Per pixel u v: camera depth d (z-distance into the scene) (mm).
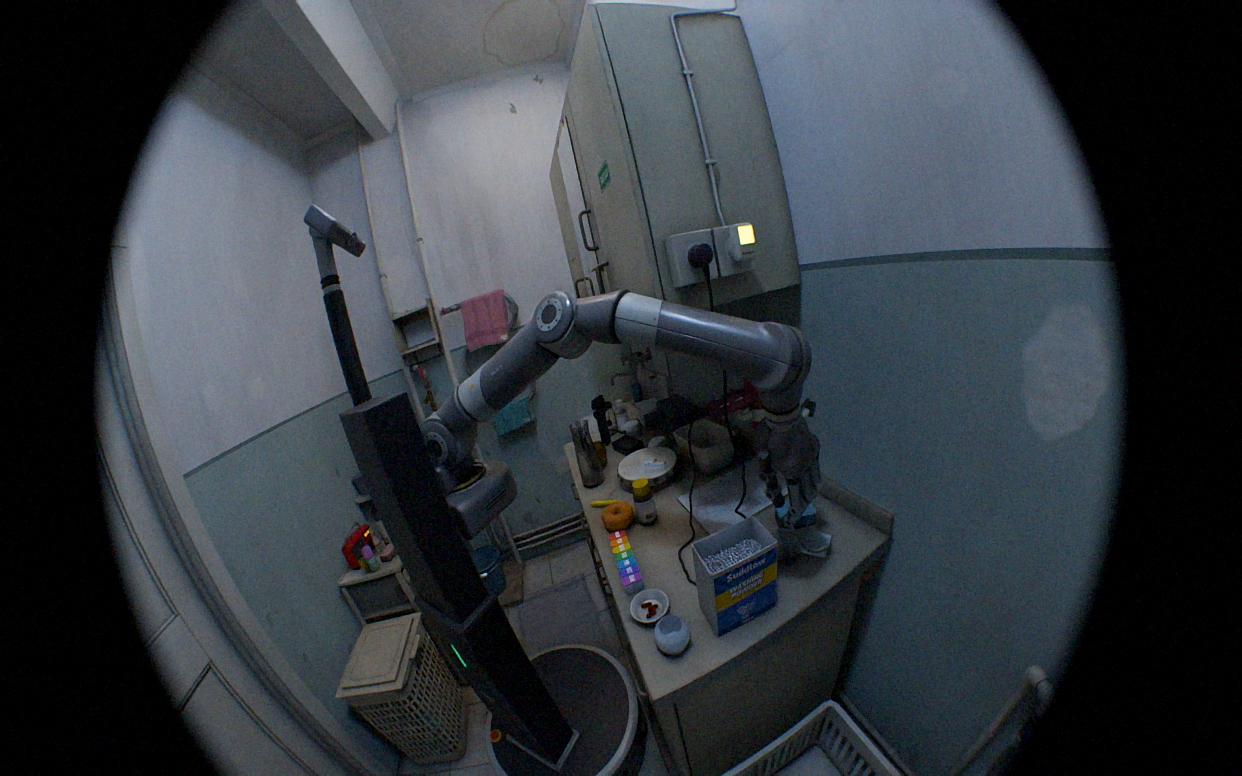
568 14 1255
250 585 646
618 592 671
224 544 594
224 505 636
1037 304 223
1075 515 187
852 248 515
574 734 843
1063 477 208
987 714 280
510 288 1870
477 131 1632
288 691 616
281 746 516
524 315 1920
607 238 765
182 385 544
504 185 1744
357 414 509
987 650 310
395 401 544
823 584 521
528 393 2009
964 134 249
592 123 627
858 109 392
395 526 593
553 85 1684
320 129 1286
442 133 1577
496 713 769
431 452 681
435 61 1273
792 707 618
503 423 1900
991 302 290
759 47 518
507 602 1792
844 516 650
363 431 517
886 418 531
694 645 506
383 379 1750
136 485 360
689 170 560
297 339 1220
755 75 554
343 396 1569
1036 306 225
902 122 331
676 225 574
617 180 597
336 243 565
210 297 686
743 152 581
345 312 632
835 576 525
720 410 779
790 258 653
